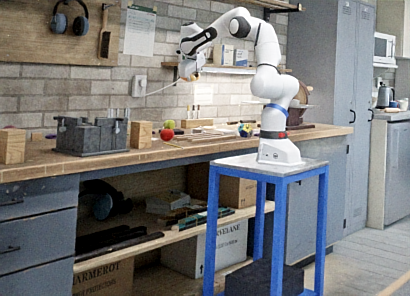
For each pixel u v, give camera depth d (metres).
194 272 2.610
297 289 2.201
